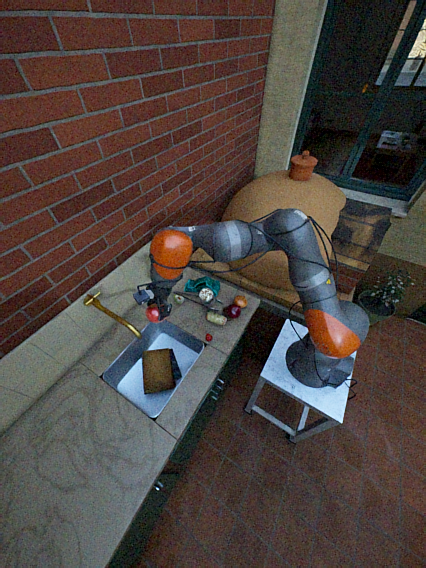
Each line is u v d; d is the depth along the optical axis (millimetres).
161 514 1358
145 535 1161
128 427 895
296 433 1423
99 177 824
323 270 748
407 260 1867
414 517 1351
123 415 922
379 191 1816
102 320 1110
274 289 1378
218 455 1529
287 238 701
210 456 1526
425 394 1772
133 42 752
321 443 1568
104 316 1111
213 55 1074
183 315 1239
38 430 896
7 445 869
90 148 758
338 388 1025
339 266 1251
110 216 930
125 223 1012
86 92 690
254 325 1641
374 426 1633
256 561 1245
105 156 812
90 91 697
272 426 1635
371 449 1548
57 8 576
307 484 1434
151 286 783
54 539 714
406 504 1384
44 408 946
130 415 922
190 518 1345
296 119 1729
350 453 1533
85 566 679
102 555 691
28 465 829
